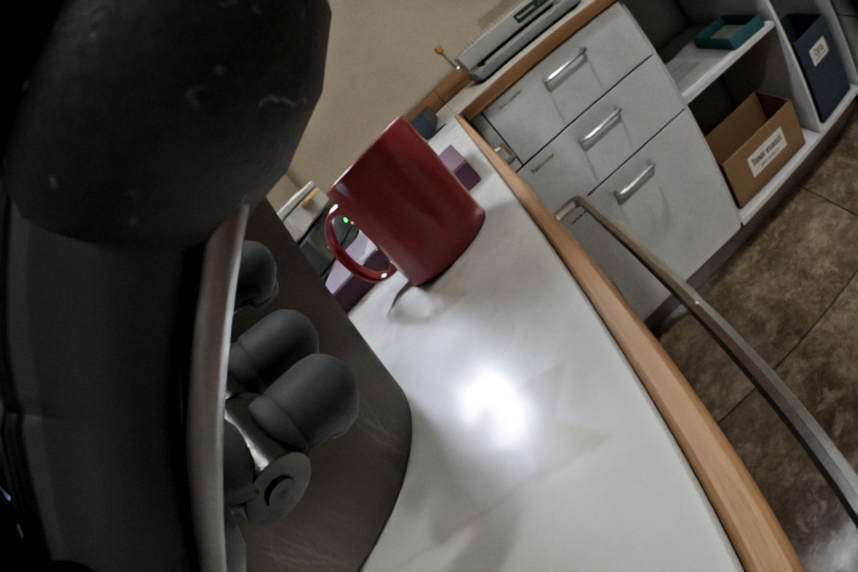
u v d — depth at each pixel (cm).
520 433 15.6
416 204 30.7
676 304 136.8
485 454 16.2
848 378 72.3
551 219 25.4
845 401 70.1
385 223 31.2
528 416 15.9
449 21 145.2
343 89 153.1
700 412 10.5
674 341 129.3
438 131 102.8
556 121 104.6
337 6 139.0
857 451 60.6
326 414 5.7
